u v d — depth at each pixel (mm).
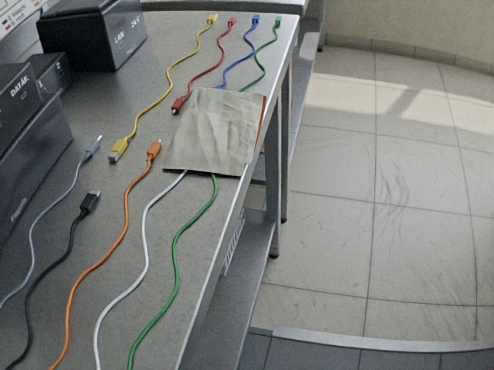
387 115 2052
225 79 689
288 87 1153
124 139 585
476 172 1733
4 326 377
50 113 538
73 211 502
